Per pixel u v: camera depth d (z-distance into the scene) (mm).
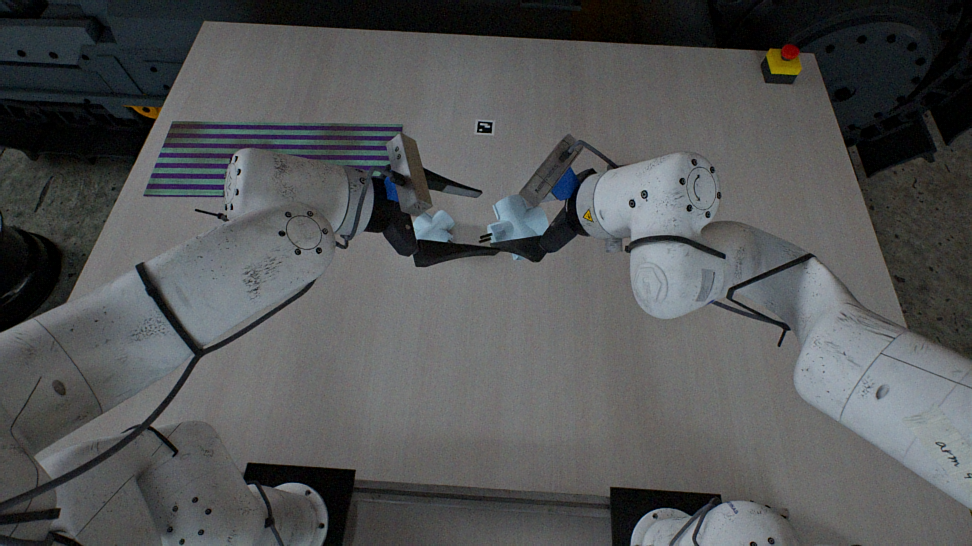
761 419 939
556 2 1626
